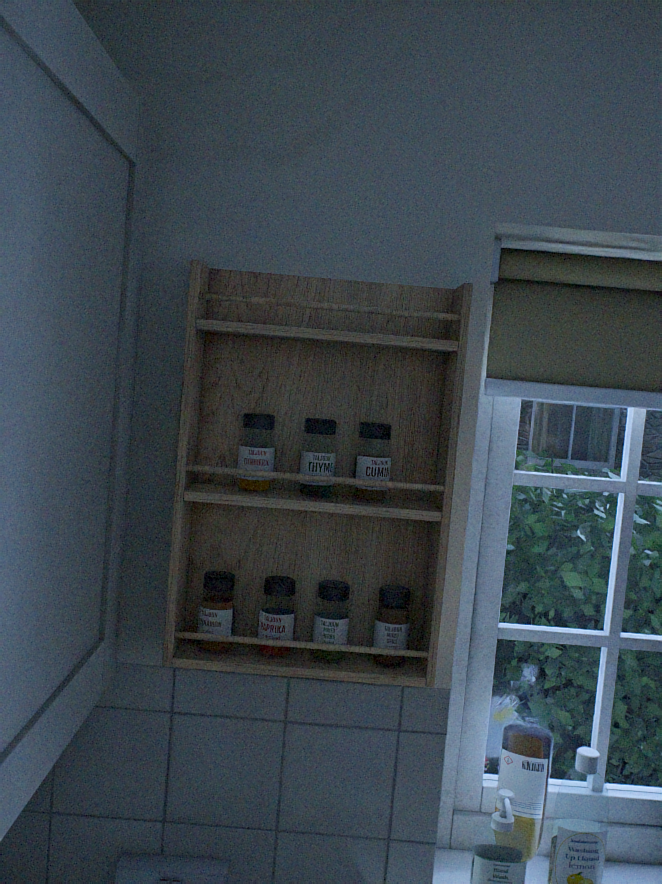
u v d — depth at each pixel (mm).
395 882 1181
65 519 854
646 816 1393
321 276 1123
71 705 905
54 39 686
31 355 716
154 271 1121
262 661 1089
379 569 1149
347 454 1136
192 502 1138
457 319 1046
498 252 1216
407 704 1162
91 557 967
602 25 1100
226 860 1173
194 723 1162
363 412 1132
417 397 1131
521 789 1275
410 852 1178
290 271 1122
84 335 867
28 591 759
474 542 1344
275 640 1077
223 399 1130
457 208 1117
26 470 728
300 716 1162
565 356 1270
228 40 1099
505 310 1264
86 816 1174
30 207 685
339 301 1121
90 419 915
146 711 1163
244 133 1108
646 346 1269
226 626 1100
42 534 785
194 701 1160
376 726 1164
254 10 1096
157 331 1127
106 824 1173
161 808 1171
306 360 1126
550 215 1118
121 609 1156
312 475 1061
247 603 1151
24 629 757
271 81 1103
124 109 918
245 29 1098
